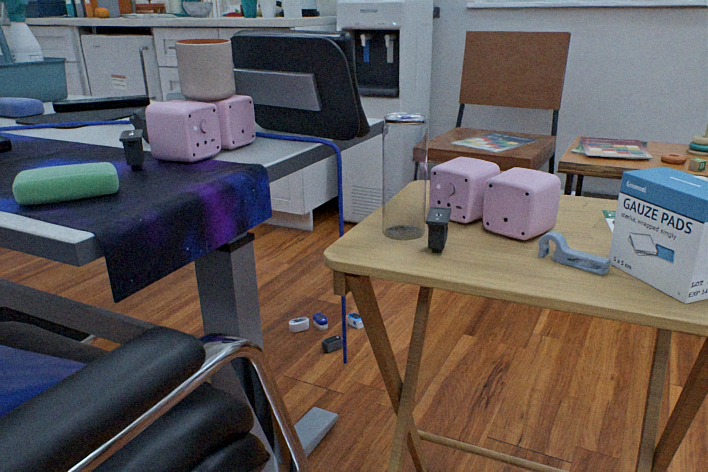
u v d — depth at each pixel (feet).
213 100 2.769
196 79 2.694
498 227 2.500
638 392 4.944
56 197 2.100
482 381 5.111
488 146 6.885
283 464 2.382
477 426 4.566
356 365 5.359
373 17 7.452
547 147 7.015
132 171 2.539
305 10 8.231
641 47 7.287
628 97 7.554
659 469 2.726
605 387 5.013
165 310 6.372
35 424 1.237
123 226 1.935
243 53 3.109
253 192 2.535
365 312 2.568
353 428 4.559
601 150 6.515
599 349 5.565
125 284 1.962
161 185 2.336
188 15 9.330
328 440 4.436
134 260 1.982
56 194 2.095
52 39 9.786
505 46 7.530
